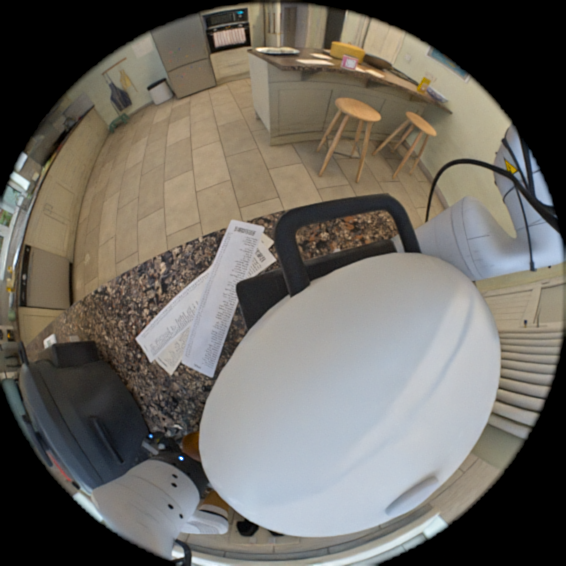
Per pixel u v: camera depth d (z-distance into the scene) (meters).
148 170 1.350
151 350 0.292
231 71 1.328
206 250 0.312
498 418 0.103
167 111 1.495
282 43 1.391
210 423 0.079
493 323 0.066
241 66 1.264
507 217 0.526
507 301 0.550
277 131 1.183
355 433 0.059
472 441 0.052
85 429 0.109
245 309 0.163
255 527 0.147
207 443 0.076
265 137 1.365
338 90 0.760
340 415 0.061
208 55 0.823
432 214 1.291
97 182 1.376
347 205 0.094
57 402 0.088
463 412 0.056
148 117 1.505
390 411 0.060
